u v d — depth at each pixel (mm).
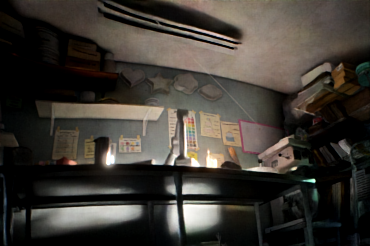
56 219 1962
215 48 2258
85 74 1969
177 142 1999
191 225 2560
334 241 2965
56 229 1955
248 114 3065
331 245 2857
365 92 2260
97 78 2061
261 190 2429
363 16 2057
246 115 3048
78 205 1973
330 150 2796
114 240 2199
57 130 2004
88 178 1575
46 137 1953
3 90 1816
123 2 1750
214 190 2271
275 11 1981
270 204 3036
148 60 2439
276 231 2693
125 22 1776
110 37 2024
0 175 1169
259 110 3159
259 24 2128
